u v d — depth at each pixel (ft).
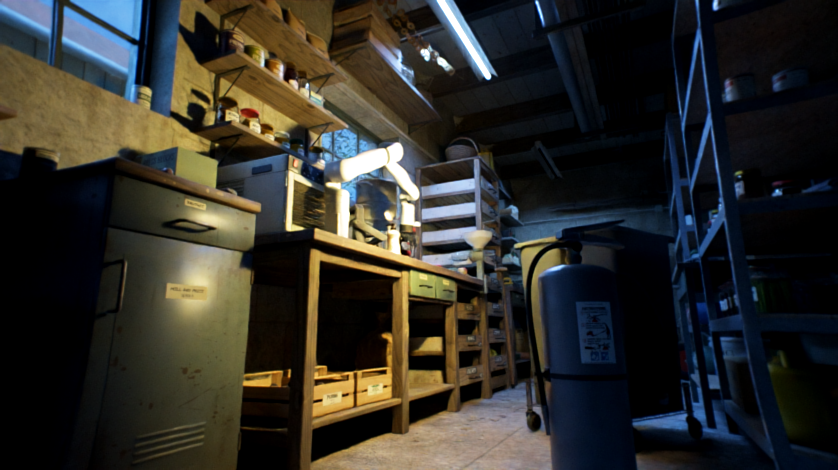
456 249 13.853
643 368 6.374
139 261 4.053
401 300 7.422
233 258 4.961
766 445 4.934
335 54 9.837
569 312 4.016
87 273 3.830
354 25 9.855
